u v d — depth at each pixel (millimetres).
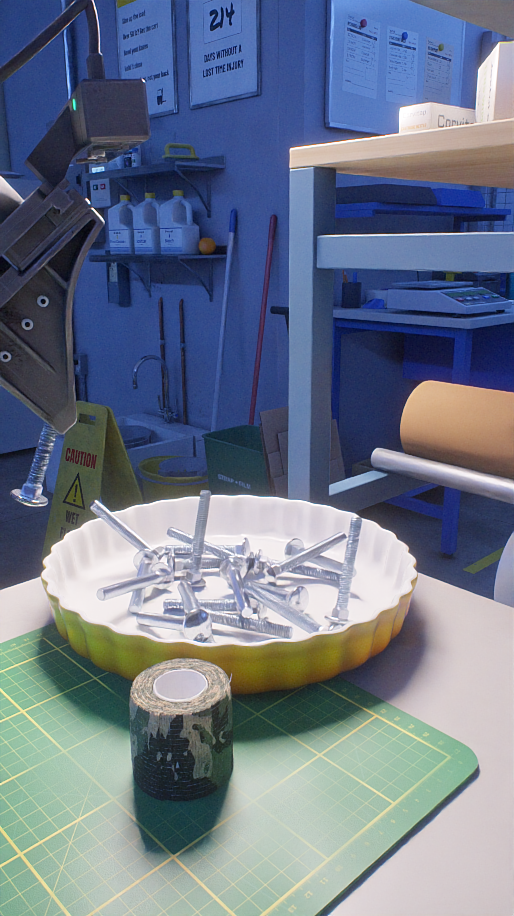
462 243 573
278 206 2941
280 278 3012
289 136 2827
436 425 787
